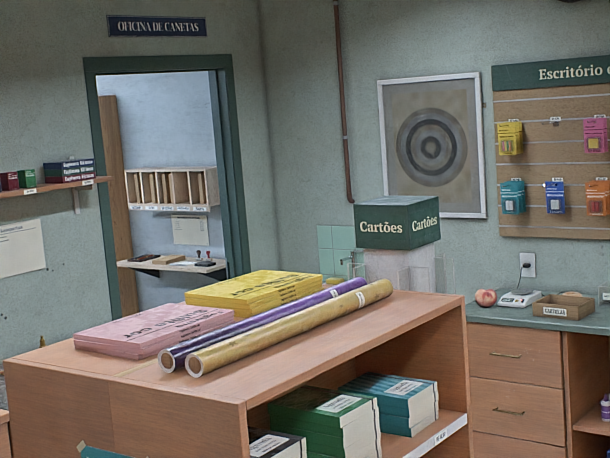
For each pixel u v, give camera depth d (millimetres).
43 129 4032
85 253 4231
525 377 3948
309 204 5168
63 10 4103
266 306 2264
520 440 4012
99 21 4265
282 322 1985
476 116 4459
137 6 4447
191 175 5486
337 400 2059
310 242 5208
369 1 4726
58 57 4087
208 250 5697
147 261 5763
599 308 3998
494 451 4098
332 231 5093
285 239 5314
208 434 1678
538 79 4226
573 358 3888
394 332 2032
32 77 3982
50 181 3989
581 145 4166
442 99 4553
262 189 5226
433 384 2270
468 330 4076
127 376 1834
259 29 5171
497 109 4378
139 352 1944
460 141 4531
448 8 4470
